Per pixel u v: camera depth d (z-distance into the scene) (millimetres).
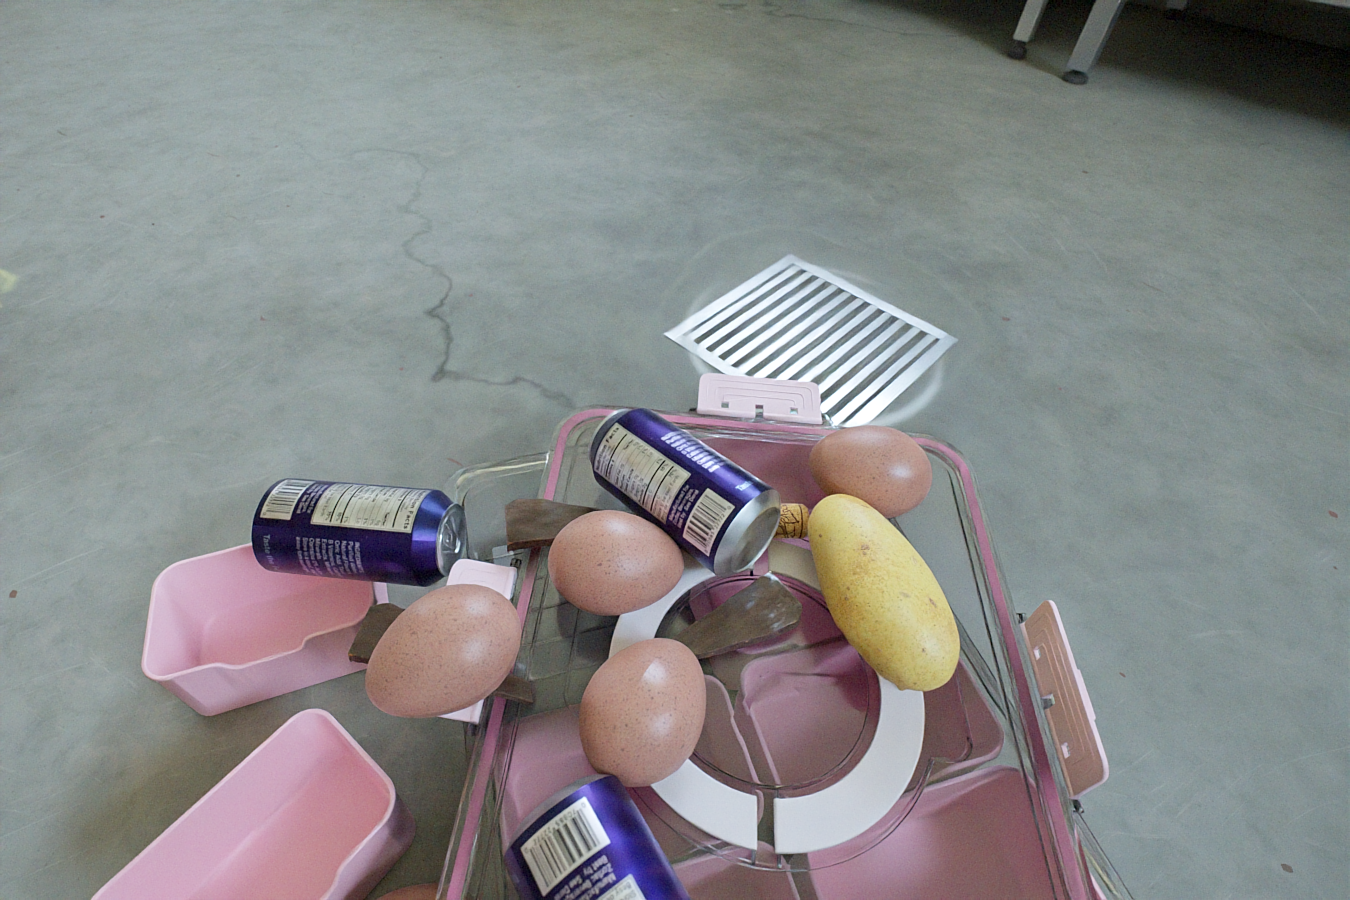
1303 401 664
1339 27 1338
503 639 332
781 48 1315
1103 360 703
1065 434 632
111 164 964
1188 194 942
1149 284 795
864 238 857
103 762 429
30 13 1403
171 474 586
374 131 1046
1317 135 1076
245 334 714
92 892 382
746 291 773
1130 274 809
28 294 756
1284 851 403
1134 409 655
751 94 1161
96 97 1120
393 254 819
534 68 1230
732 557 383
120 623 492
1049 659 371
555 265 808
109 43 1291
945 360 701
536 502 441
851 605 364
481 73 1211
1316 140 1064
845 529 386
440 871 391
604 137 1042
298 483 428
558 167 974
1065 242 855
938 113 1116
